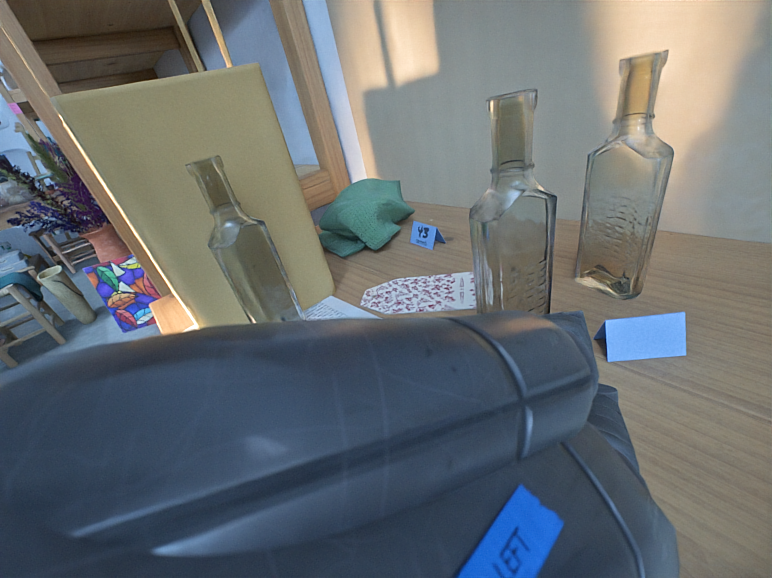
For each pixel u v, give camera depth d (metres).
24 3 0.546
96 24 0.705
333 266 0.403
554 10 0.297
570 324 0.057
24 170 4.307
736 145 0.256
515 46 0.334
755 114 0.241
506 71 0.351
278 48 0.625
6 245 3.447
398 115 0.490
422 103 0.448
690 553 0.124
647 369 0.193
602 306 0.246
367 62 0.484
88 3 0.602
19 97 1.877
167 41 0.844
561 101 0.327
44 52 0.722
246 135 0.251
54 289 2.187
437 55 0.399
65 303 2.254
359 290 0.341
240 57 0.746
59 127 0.385
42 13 0.596
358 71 0.505
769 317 0.206
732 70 0.239
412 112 0.468
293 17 0.508
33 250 4.449
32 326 2.569
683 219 0.302
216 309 0.273
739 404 0.166
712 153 0.268
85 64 0.976
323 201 0.641
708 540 0.126
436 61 0.404
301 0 0.509
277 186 0.277
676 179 0.292
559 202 0.378
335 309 0.320
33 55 0.358
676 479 0.145
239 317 0.288
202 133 0.233
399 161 0.535
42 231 3.553
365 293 0.331
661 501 0.139
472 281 0.308
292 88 0.656
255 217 0.272
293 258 0.305
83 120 0.193
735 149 0.257
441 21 0.376
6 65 0.349
